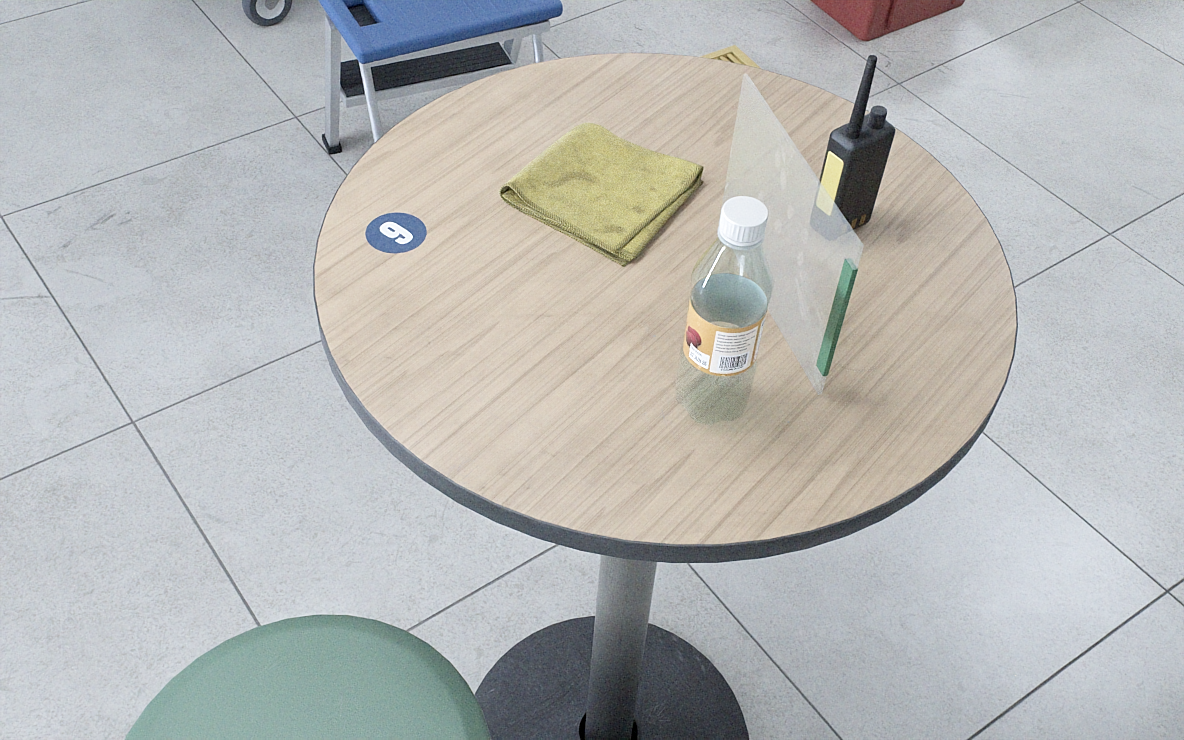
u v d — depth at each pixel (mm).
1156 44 3368
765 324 1158
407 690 1217
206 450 2330
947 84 3213
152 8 3224
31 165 2811
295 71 3095
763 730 2029
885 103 3148
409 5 2443
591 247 1209
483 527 2251
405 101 3046
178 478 2286
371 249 1193
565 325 1143
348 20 2398
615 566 1561
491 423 1063
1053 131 3106
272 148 2902
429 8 2439
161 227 2709
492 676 2049
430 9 2437
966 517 2328
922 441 1077
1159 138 3106
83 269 2614
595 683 1801
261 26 3207
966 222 1266
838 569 2236
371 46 2350
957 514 2331
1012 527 2320
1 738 1959
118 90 3002
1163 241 2860
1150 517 2354
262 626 1263
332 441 2359
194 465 2306
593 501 1016
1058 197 2945
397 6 2438
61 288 2575
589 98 1367
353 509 2261
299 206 2779
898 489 1042
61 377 2424
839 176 1176
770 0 3423
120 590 2132
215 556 2185
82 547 2183
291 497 2271
